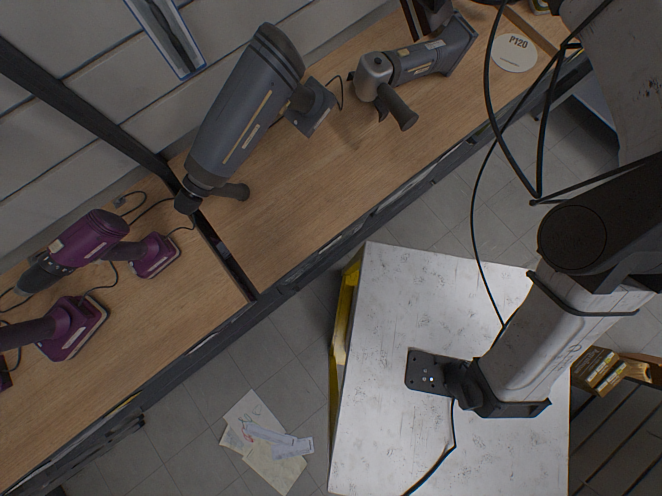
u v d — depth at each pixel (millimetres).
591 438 1036
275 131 585
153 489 1236
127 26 344
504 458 424
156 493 1233
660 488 796
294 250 534
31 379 493
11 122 347
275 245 536
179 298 518
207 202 555
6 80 311
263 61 323
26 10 278
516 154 1540
